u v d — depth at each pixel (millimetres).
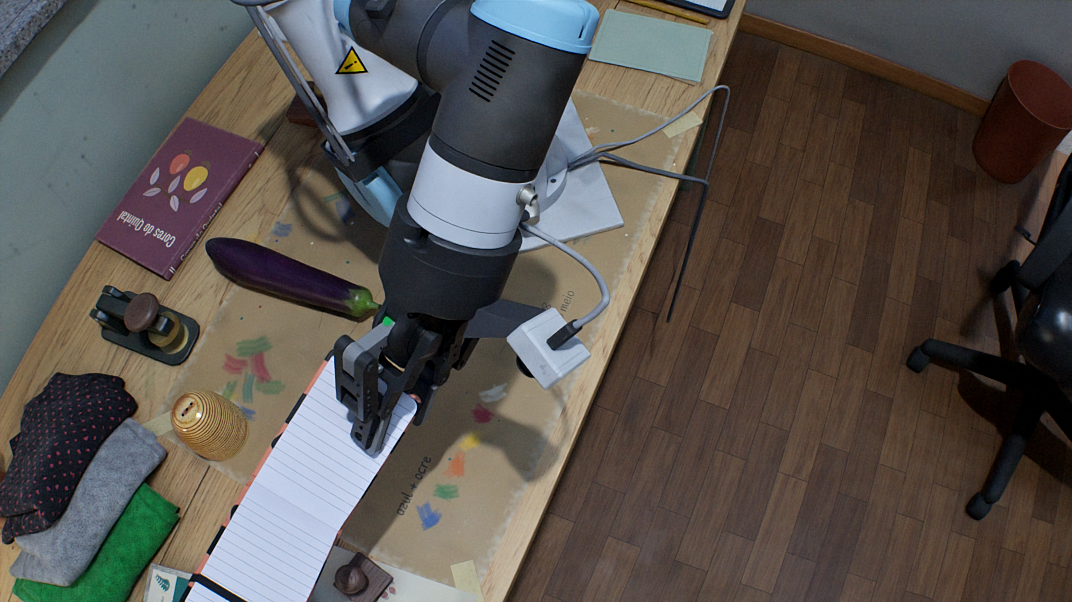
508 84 331
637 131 838
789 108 1785
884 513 1322
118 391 700
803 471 1376
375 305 720
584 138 826
